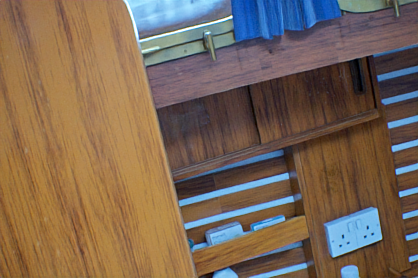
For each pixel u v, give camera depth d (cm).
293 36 141.5
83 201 123.9
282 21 133.1
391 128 202.6
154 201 122.9
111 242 125.4
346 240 200.1
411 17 142.4
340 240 199.6
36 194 124.3
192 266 125.5
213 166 178.2
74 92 119.4
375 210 201.2
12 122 121.5
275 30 134.4
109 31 116.5
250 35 136.4
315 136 184.3
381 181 203.4
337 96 184.9
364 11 140.7
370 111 187.6
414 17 142.5
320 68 182.5
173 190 122.4
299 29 134.5
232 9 134.0
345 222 199.1
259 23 135.7
